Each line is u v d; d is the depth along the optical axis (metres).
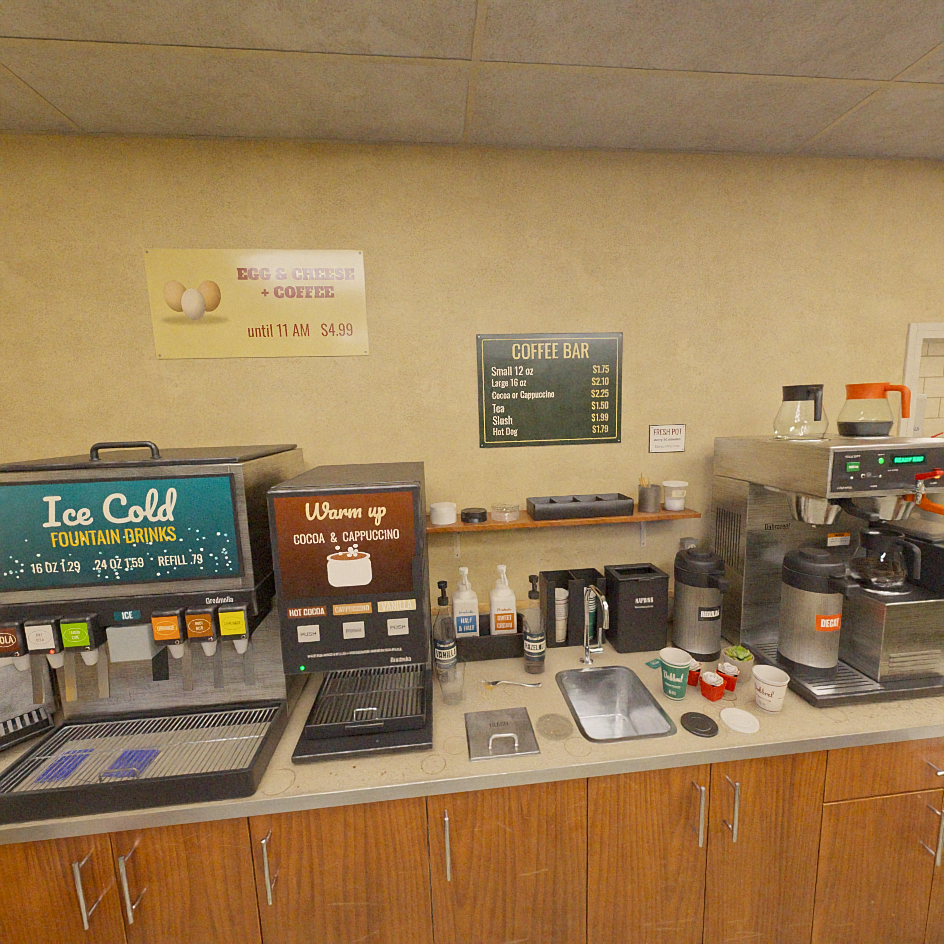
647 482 1.764
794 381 1.772
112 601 1.057
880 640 1.313
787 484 1.334
